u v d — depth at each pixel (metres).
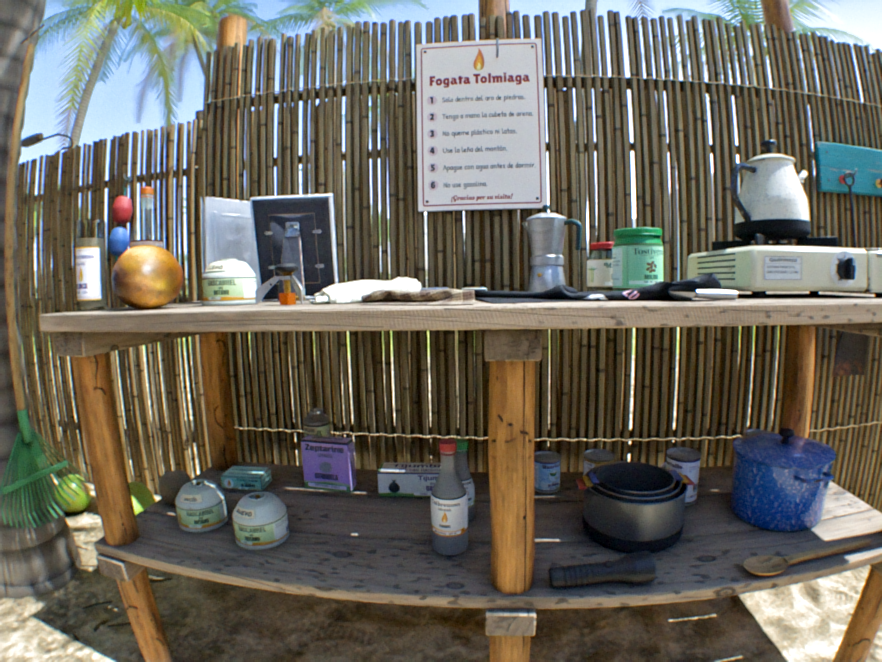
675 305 0.596
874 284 0.674
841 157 1.089
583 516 0.877
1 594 0.865
